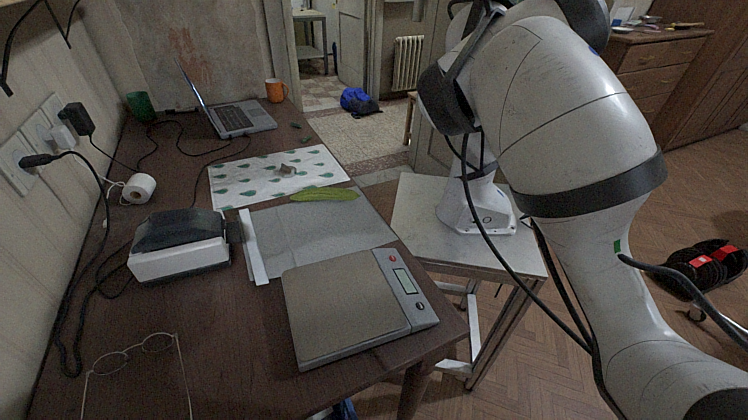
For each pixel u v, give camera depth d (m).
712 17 2.100
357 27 3.348
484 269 0.737
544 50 0.243
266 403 0.458
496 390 1.155
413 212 0.889
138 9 1.164
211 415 0.445
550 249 1.739
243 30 1.345
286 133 1.186
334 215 0.802
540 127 0.239
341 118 3.171
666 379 0.236
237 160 1.019
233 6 1.282
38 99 0.711
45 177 0.657
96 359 0.504
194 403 0.456
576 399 1.135
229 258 0.656
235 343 0.529
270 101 1.439
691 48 2.086
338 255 0.691
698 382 0.216
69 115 0.760
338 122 3.092
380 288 0.576
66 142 0.690
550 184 0.242
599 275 0.309
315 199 0.835
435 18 1.738
